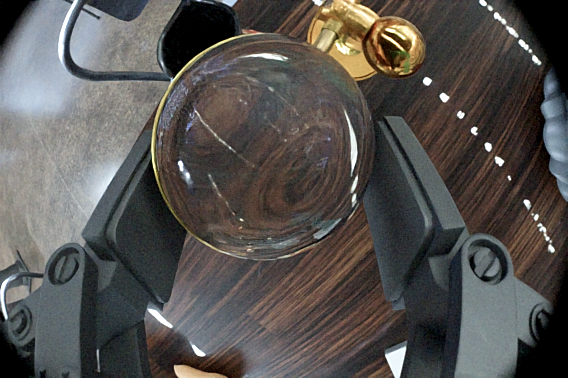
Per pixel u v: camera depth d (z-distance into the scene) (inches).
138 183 2.17
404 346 12.01
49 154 65.84
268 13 11.97
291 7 11.66
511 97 9.48
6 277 70.01
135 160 2.34
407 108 11.16
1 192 82.08
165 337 16.29
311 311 13.48
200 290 14.88
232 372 15.39
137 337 2.01
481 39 9.45
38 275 30.41
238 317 14.55
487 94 9.91
